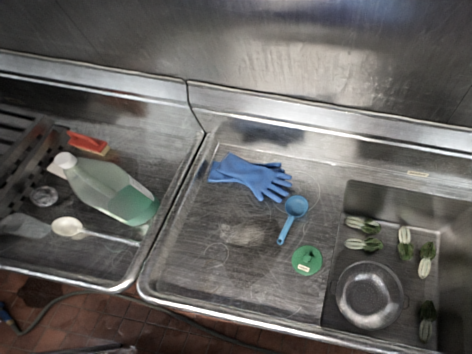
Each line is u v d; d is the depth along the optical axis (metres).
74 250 0.843
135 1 0.617
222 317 0.726
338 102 0.772
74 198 0.914
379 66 0.642
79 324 1.554
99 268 0.822
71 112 1.032
